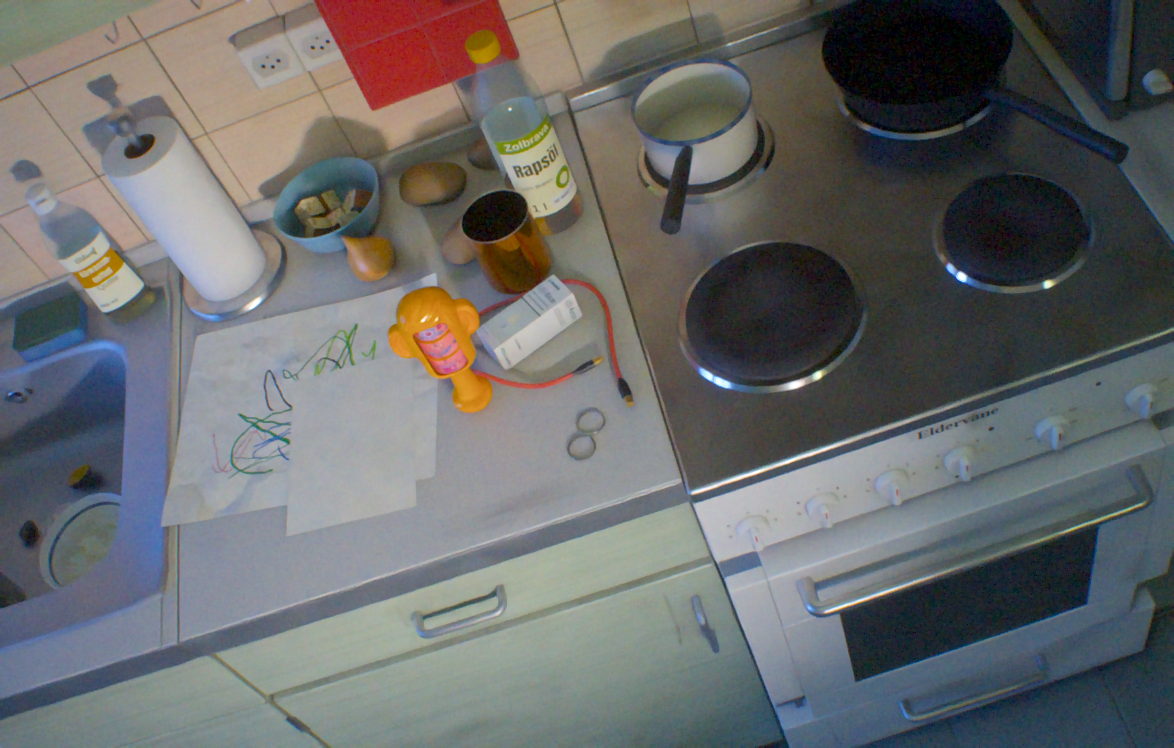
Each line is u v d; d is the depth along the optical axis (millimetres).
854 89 1430
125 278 1523
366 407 1364
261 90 1462
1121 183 1266
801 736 1701
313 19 1364
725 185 1407
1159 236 1214
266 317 1497
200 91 1445
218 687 1372
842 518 1294
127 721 1394
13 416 1632
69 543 1538
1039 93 1372
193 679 1348
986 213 1277
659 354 1300
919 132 1378
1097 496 1329
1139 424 1297
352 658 1379
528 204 1347
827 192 1369
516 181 1374
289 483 1330
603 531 1278
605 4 1469
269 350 1461
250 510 1324
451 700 1507
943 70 1410
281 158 1546
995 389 1165
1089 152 1302
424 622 1348
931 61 1423
